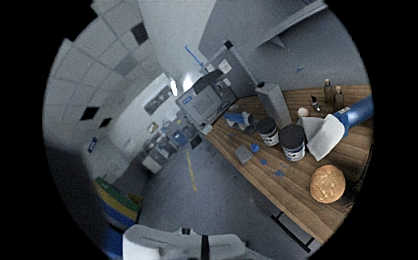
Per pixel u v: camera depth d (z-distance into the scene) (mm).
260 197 789
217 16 397
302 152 182
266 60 442
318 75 244
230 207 911
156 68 3061
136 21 901
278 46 320
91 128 1859
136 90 3137
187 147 3644
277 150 278
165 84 3920
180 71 1887
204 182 1577
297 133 180
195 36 709
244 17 311
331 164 109
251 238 474
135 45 1413
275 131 281
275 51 355
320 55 181
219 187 1285
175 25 720
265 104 350
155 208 1704
